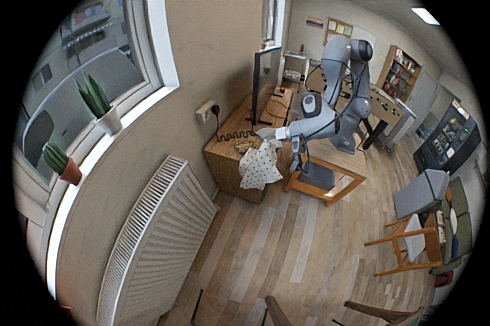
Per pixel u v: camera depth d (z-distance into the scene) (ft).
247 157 2.265
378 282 1.812
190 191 1.761
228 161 2.439
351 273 2.293
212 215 2.886
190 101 1.714
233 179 2.971
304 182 3.578
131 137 1.012
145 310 0.738
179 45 1.034
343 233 3.078
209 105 2.031
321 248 2.893
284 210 3.594
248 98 3.651
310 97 1.305
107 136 0.856
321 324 1.434
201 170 2.693
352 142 2.362
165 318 1.427
